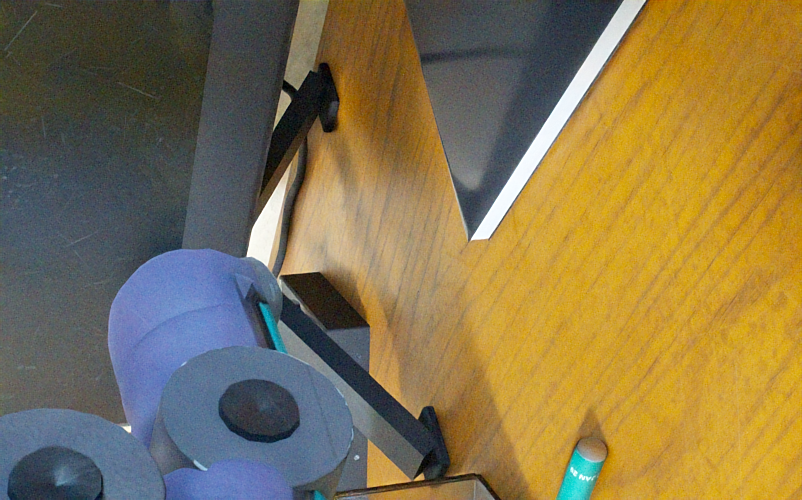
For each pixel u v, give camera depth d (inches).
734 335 13.86
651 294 15.49
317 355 23.32
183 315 3.28
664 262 15.15
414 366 24.08
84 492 2.34
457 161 20.10
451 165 20.36
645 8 15.14
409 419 22.91
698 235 14.40
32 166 19.89
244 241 23.03
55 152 19.77
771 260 13.12
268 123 20.59
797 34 12.45
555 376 18.23
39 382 24.98
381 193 25.22
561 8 16.30
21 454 2.40
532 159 17.99
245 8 18.40
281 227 32.52
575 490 17.06
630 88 15.61
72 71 18.47
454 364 22.06
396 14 23.60
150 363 3.22
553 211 17.91
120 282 22.97
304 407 3.09
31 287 22.42
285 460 2.94
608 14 15.15
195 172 21.09
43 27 17.66
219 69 19.27
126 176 20.65
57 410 2.51
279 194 34.09
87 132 19.59
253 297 3.44
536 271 18.59
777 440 13.25
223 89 19.65
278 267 33.43
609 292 16.51
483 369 20.81
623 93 15.79
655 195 15.23
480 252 20.57
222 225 22.45
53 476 2.37
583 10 15.74
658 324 15.38
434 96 20.86
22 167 19.85
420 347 23.68
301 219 31.38
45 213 20.89
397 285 24.69
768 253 13.16
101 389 25.78
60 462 2.38
